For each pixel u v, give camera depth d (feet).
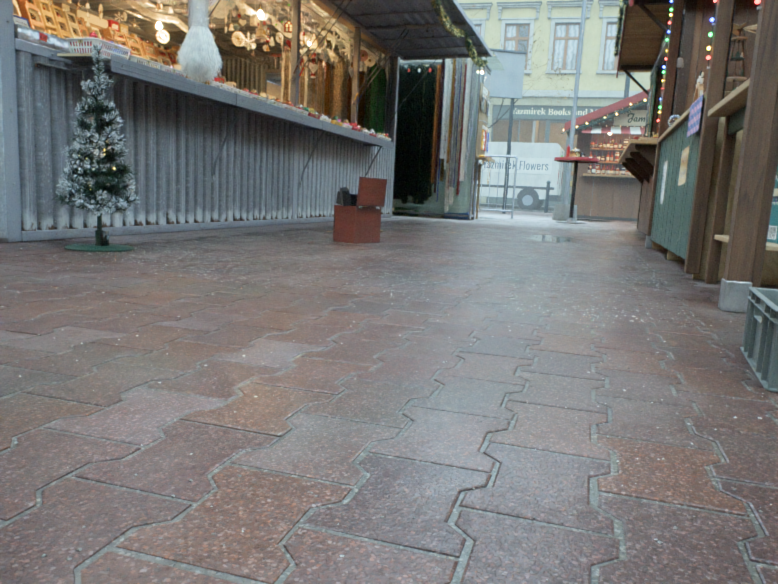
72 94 11.196
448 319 5.741
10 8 9.878
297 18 19.022
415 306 6.318
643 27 26.444
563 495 2.405
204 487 2.321
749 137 6.744
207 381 3.574
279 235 14.834
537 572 1.893
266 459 2.586
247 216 17.375
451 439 2.896
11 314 5.023
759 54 6.618
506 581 1.842
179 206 14.410
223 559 1.879
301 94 26.740
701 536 2.153
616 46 27.232
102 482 2.328
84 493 2.225
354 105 24.212
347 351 4.400
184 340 4.481
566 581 1.855
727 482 2.593
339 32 24.248
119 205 9.551
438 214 31.728
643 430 3.144
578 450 2.848
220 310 5.615
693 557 2.022
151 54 25.108
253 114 17.093
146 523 2.059
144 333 4.607
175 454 2.587
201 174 15.089
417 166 30.993
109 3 22.951
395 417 3.146
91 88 9.540
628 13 25.720
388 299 6.649
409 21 22.704
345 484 2.413
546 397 3.595
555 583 1.843
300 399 3.340
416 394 3.523
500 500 2.336
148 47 25.110
